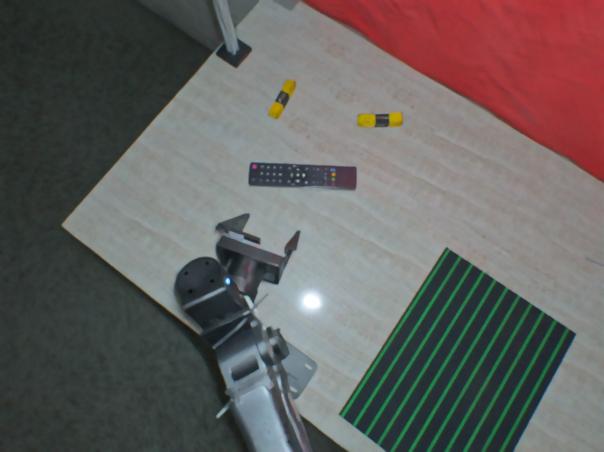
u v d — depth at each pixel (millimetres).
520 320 694
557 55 602
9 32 1717
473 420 657
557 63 612
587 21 533
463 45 696
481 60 701
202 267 454
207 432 1333
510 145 777
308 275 720
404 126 789
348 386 675
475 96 789
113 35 1708
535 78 661
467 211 746
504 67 685
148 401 1357
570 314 700
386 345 686
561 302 705
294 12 856
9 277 1464
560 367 679
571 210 745
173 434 1332
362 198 754
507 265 721
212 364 1384
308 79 816
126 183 766
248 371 440
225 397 1358
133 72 1664
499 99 754
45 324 1422
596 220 740
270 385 432
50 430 1339
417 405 663
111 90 1645
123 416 1347
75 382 1374
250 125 793
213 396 1359
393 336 690
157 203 756
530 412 659
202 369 1380
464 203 750
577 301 705
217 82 817
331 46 834
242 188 761
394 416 659
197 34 1632
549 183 758
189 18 1551
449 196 754
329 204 752
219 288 431
